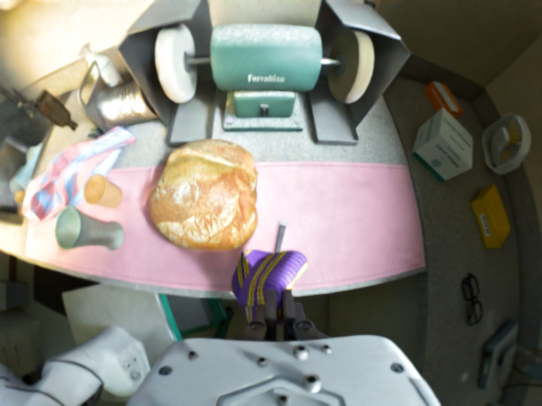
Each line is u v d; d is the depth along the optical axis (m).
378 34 0.237
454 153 0.288
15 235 0.280
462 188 0.365
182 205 0.236
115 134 0.340
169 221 0.245
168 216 0.243
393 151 0.385
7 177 0.411
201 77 0.415
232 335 0.999
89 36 0.304
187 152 0.266
